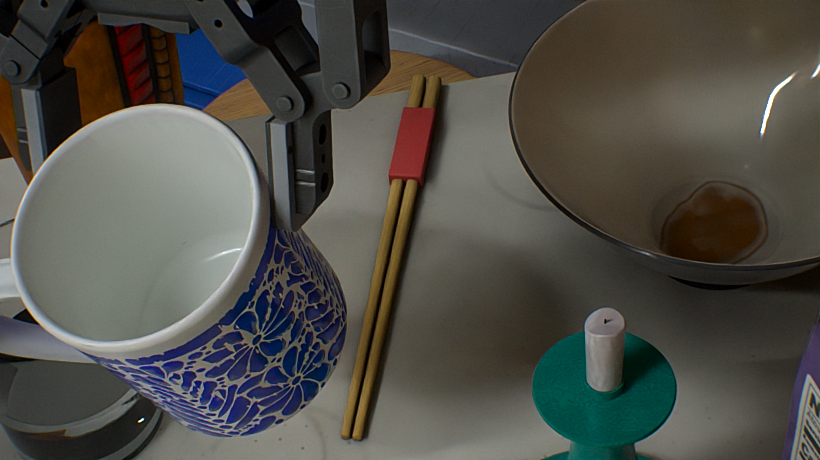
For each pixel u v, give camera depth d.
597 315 0.506
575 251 0.730
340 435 0.669
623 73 0.732
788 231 0.711
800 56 0.722
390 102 0.812
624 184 0.725
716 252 0.710
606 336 0.498
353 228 0.752
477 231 0.744
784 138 0.728
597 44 0.724
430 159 0.780
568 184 0.684
